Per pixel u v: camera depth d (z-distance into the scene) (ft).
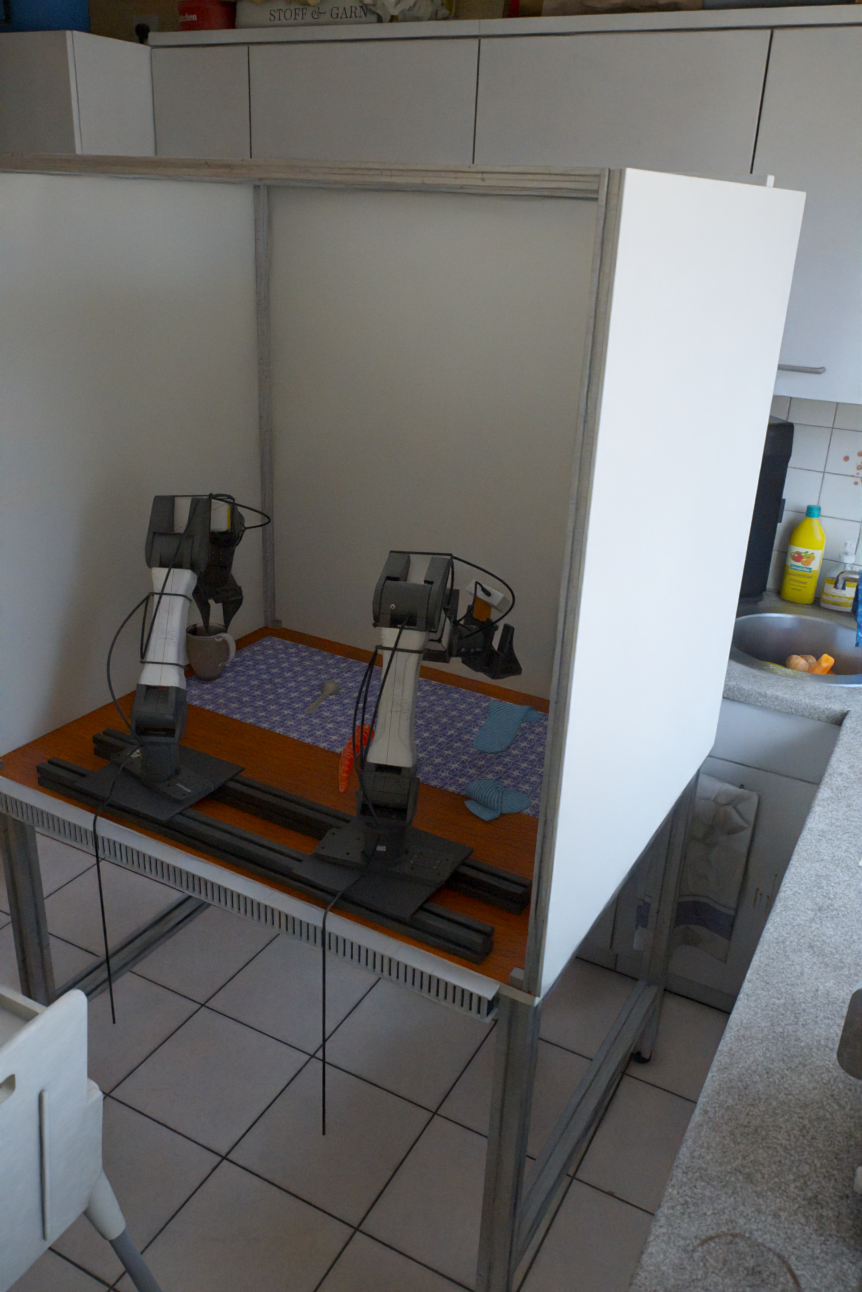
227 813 5.618
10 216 5.324
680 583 4.878
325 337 7.017
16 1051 3.559
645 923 7.468
